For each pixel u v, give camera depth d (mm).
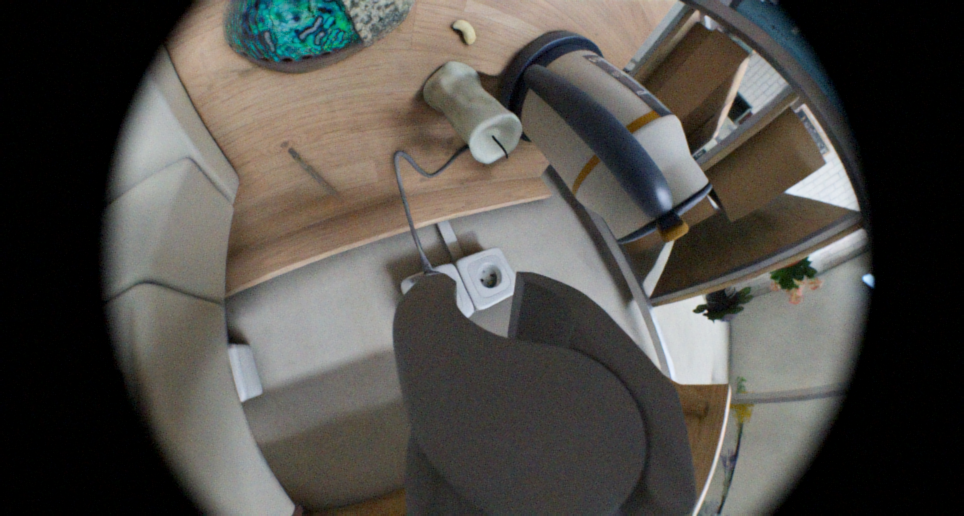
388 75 111
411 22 76
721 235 343
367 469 131
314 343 182
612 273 438
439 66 124
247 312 147
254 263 155
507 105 180
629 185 81
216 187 59
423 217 281
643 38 114
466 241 329
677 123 89
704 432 85
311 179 157
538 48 118
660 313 468
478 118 106
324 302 209
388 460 149
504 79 162
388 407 186
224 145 56
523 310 103
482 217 362
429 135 200
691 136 310
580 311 62
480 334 51
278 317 171
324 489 88
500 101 187
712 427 82
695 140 362
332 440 134
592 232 473
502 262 289
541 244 386
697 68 122
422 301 67
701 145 479
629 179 78
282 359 152
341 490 98
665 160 97
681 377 401
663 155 97
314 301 204
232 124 52
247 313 147
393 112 149
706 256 334
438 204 300
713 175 194
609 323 55
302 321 186
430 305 64
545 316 84
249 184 102
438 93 126
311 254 198
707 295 274
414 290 80
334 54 62
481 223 355
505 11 86
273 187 128
